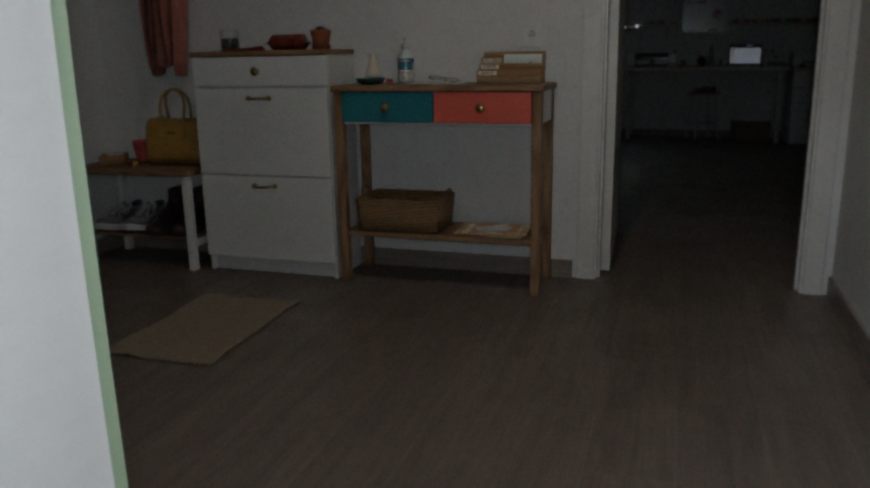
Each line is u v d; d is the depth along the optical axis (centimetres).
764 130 759.4
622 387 209.5
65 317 61.9
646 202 466.6
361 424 190.9
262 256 323.4
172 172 321.1
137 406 202.2
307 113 301.0
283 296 294.3
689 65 759.2
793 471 165.5
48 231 59.7
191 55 310.1
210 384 215.5
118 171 329.6
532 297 288.4
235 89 308.2
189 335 252.4
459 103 279.3
